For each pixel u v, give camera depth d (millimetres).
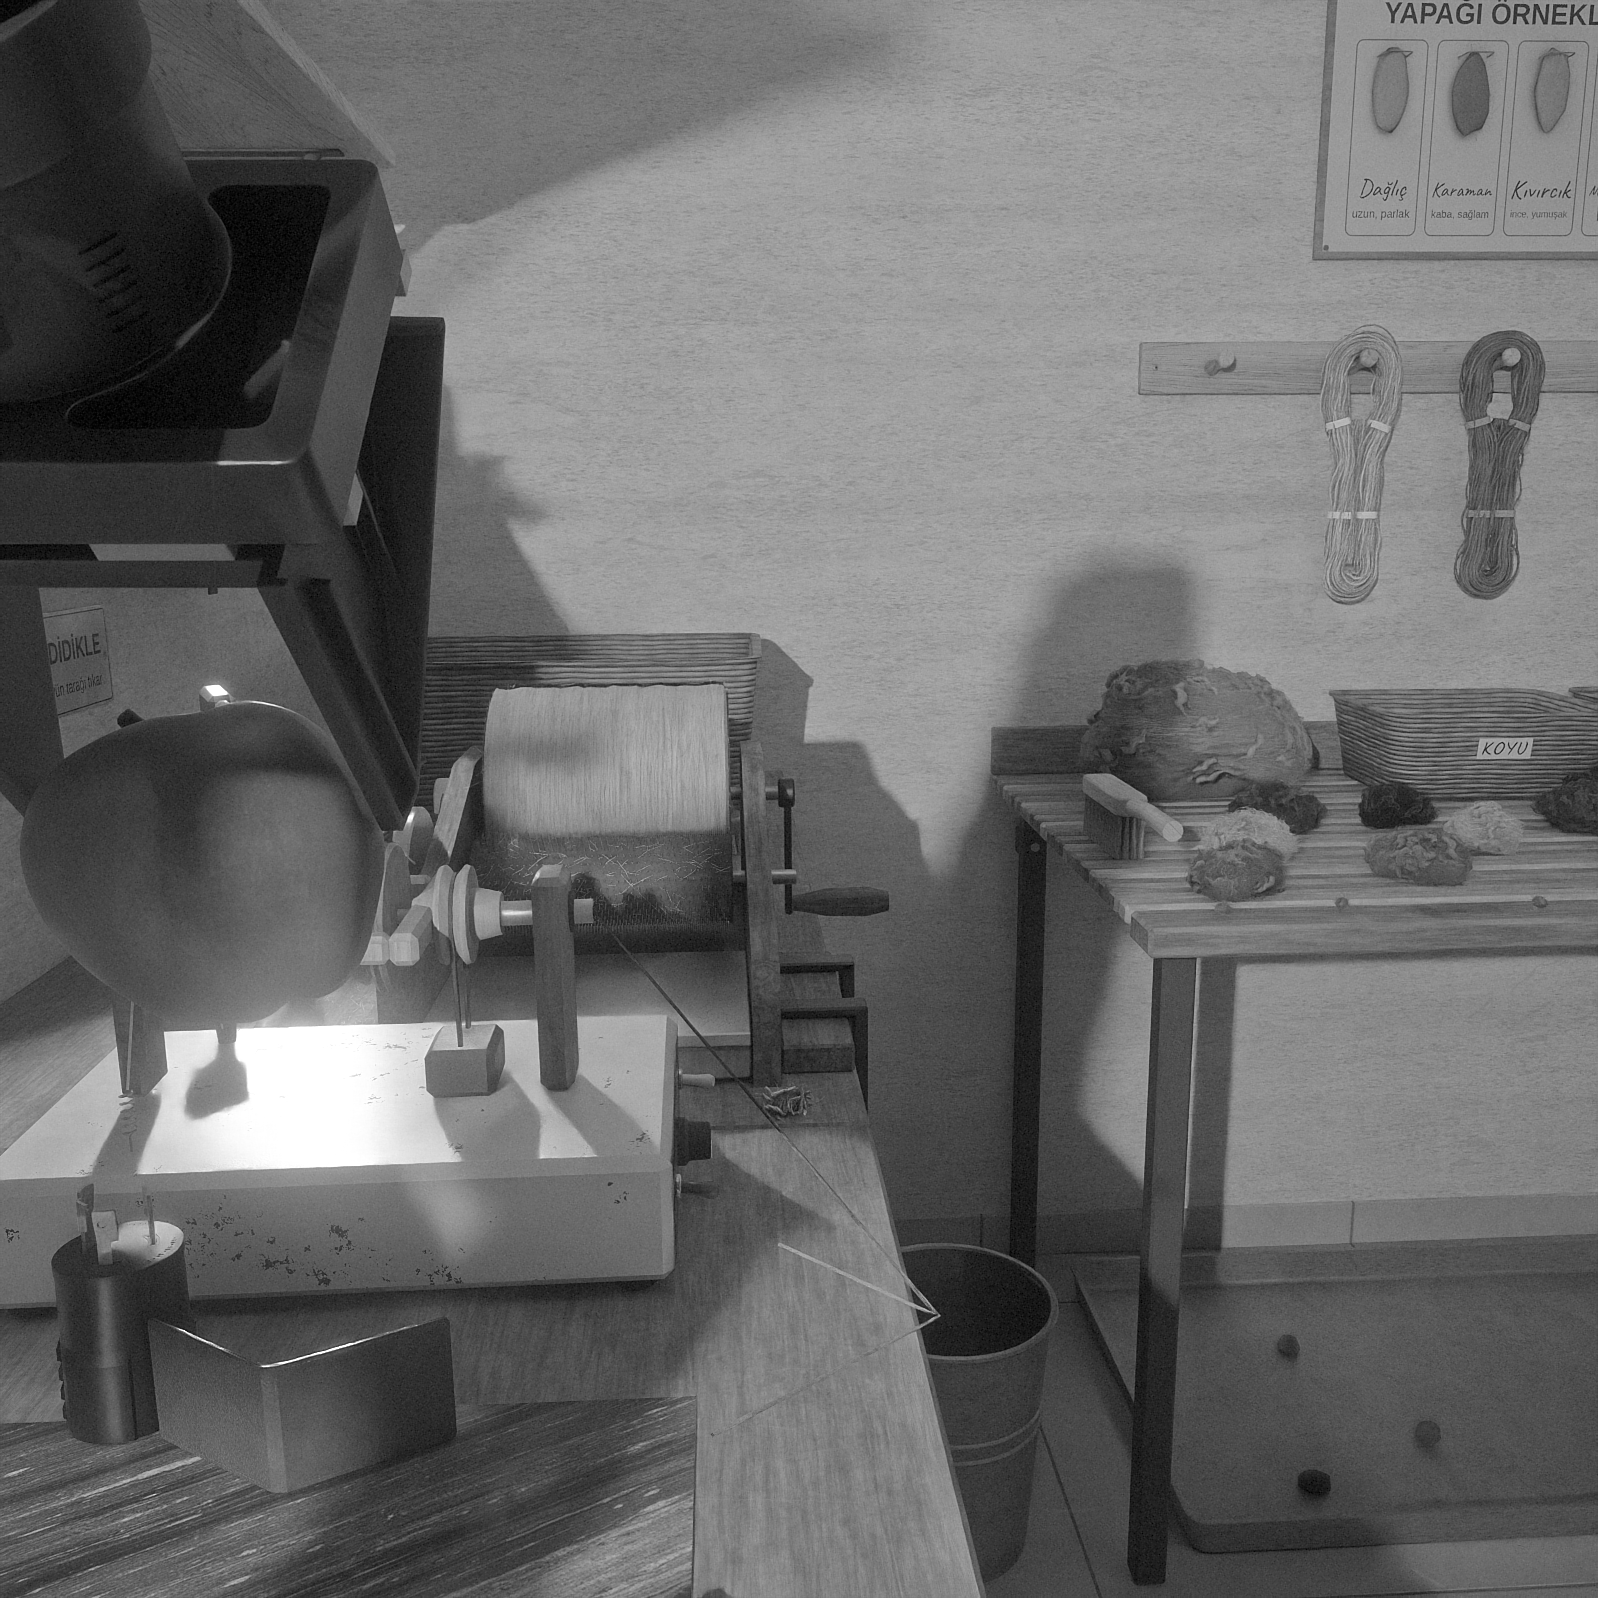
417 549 289
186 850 267
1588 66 1946
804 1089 924
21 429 215
